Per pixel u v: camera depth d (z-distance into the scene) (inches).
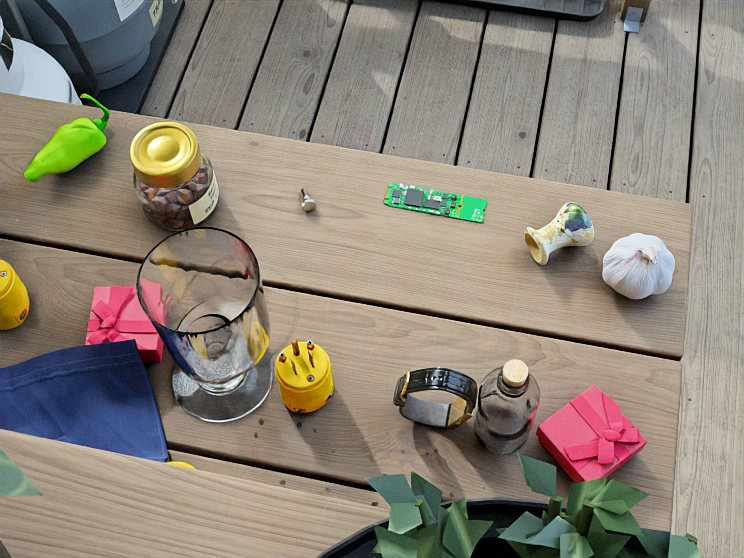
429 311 29.51
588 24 80.30
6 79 58.75
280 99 77.17
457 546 5.09
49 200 31.73
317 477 27.28
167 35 79.78
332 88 77.59
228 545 10.56
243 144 32.67
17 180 32.15
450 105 76.51
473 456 27.20
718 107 75.82
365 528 7.12
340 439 27.53
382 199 31.47
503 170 73.36
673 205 31.11
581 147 74.22
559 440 26.35
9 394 28.28
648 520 26.22
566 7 81.06
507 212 31.12
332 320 29.37
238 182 31.92
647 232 30.64
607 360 28.53
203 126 33.08
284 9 81.89
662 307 29.34
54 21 64.87
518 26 80.39
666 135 74.63
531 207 31.19
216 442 27.56
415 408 27.67
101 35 69.89
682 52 78.64
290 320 29.40
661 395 27.96
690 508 60.56
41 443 11.18
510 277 29.96
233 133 32.91
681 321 29.10
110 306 28.57
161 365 28.77
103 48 71.02
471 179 31.77
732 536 59.66
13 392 28.31
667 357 28.76
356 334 29.12
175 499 10.82
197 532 10.64
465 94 77.01
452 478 26.90
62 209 31.55
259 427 27.75
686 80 77.22
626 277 28.41
